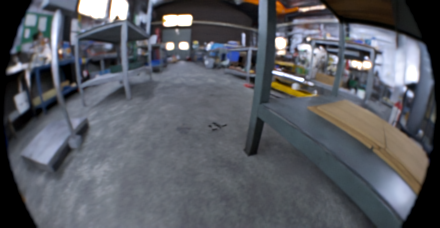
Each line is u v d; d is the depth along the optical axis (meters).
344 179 0.119
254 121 0.414
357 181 0.091
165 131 0.603
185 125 0.671
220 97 1.145
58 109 0.693
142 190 0.286
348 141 0.179
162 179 0.342
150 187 0.304
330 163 0.155
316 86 2.431
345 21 0.371
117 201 0.220
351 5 0.213
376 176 0.070
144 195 0.272
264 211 0.253
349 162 0.126
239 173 0.391
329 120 0.274
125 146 0.455
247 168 0.411
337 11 0.350
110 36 1.041
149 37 1.677
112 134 0.516
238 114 0.826
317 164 0.185
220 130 0.642
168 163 0.412
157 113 0.789
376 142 0.124
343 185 0.117
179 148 0.496
